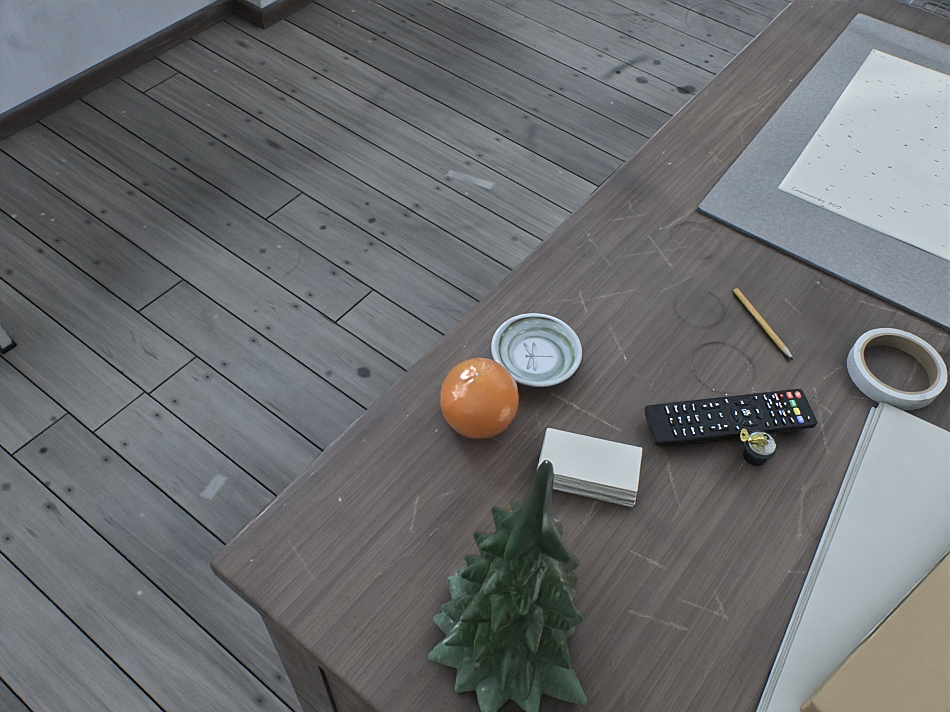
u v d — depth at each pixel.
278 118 2.530
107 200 2.290
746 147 1.128
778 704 0.696
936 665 0.695
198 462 1.824
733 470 0.835
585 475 0.794
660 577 0.765
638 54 2.815
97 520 1.735
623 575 0.764
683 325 0.944
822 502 0.818
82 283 2.110
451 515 0.792
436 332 2.070
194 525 1.737
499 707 0.677
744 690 0.709
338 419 1.906
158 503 1.763
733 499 0.816
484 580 0.579
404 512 0.791
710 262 1.005
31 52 2.367
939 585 0.737
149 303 2.084
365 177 2.393
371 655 0.711
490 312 0.943
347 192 2.353
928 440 0.858
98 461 1.816
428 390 0.876
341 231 2.262
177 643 1.594
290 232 2.250
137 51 2.617
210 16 2.770
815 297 0.979
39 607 1.624
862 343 0.916
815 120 1.168
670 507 0.807
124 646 1.587
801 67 1.252
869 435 0.860
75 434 1.853
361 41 2.786
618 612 0.743
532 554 0.544
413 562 0.762
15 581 1.652
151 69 2.642
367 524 0.782
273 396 1.935
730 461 0.841
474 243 2.257
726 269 0.999
